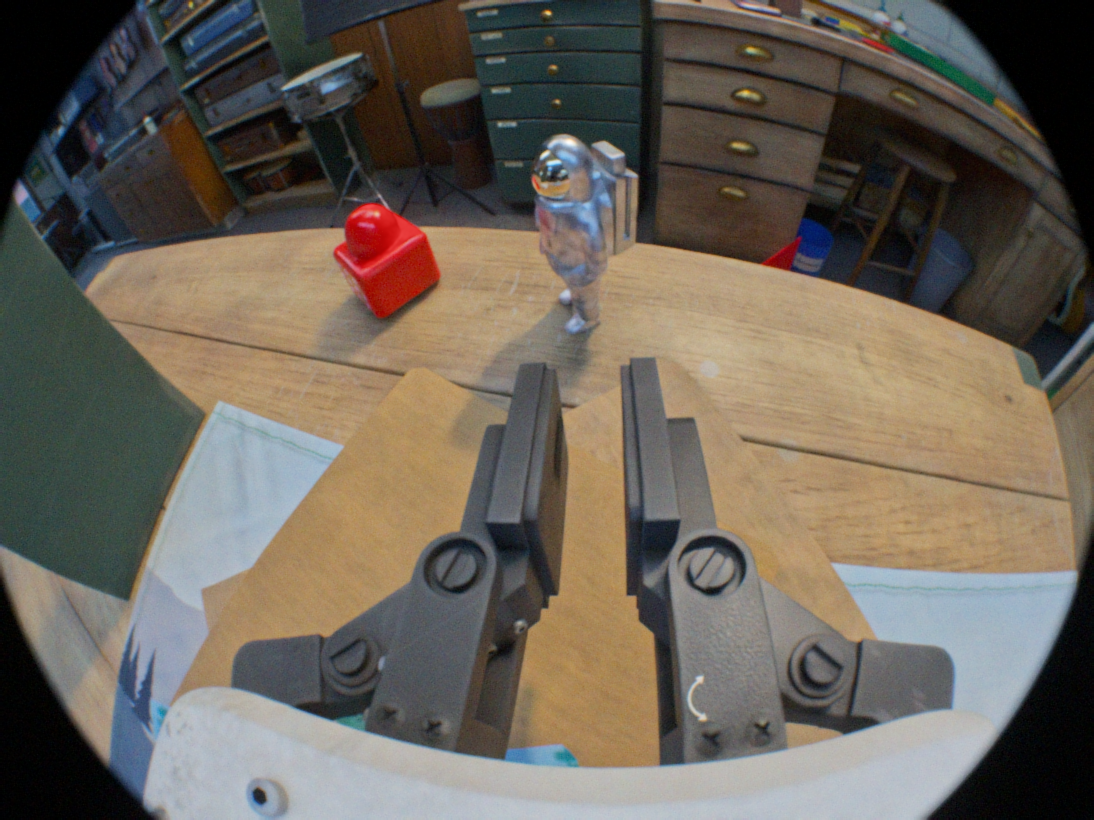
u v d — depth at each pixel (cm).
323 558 16.6
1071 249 52.8
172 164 156.9
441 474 18.3
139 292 33.9
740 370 19.7
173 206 190.4
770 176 101.0
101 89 139.2
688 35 74.6
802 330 20.6
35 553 9.3
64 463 11.9
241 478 19.4
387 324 23.9
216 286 29.9
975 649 10.0
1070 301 79.5
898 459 16.1
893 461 16.1
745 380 19.4
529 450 6.8
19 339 8.5
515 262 25.4
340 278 27.0
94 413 13.8
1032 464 13.7
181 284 31.9
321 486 18.5
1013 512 12.8
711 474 17.1
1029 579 10.5
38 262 8.8
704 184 111.6
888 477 15.7
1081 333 78.5
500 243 26.6
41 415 10.3
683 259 24.2
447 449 19.0
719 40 72.9
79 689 11.5
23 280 8.1
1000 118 44.2
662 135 102.5
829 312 21.1
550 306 23.1
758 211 112.5
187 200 182.9
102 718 10.8
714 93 86.3
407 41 141.0
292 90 111.9
